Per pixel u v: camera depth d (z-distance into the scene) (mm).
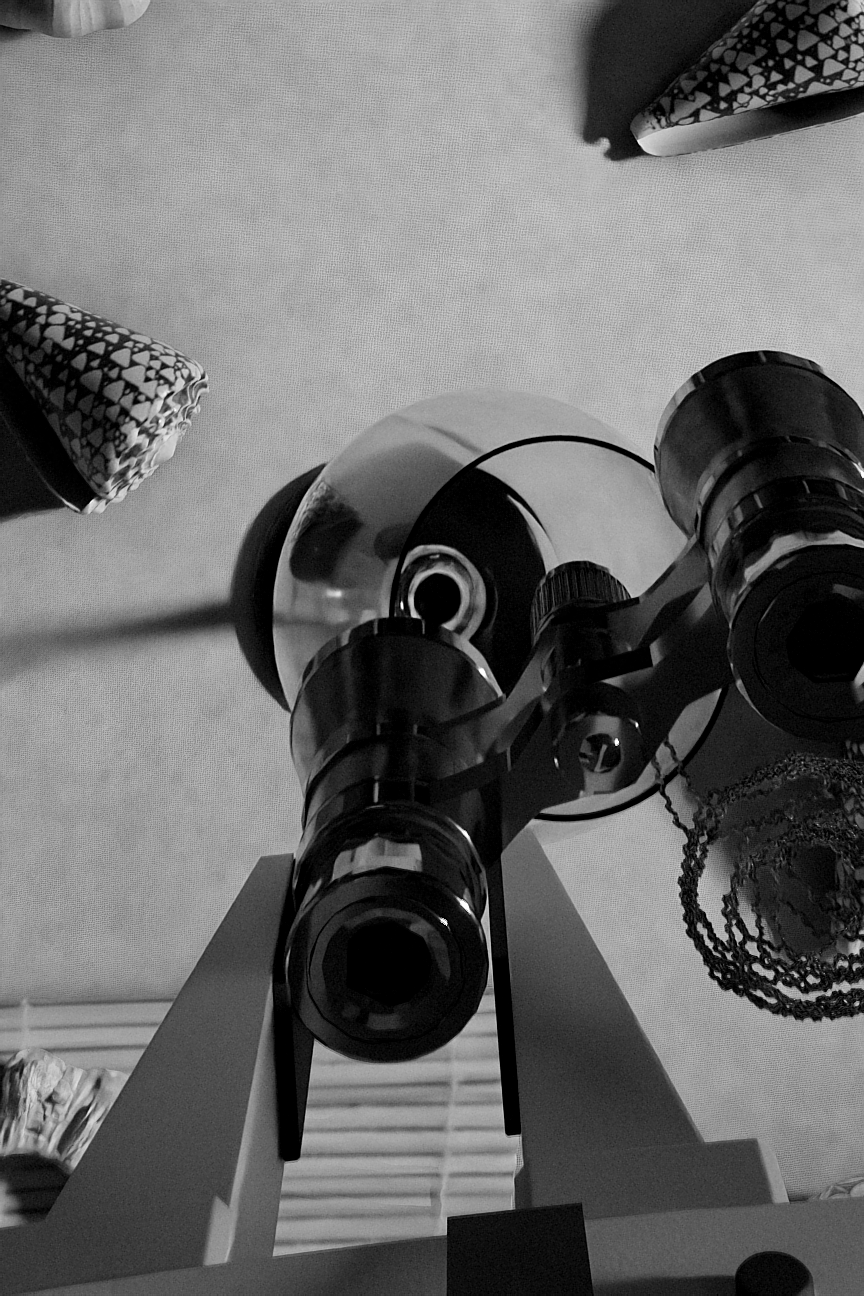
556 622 253
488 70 569
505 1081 232
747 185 574
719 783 529
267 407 533
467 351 546
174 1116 205
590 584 262
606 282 559
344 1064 485
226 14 559
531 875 250
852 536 227
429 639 272
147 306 535
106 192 541
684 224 568
